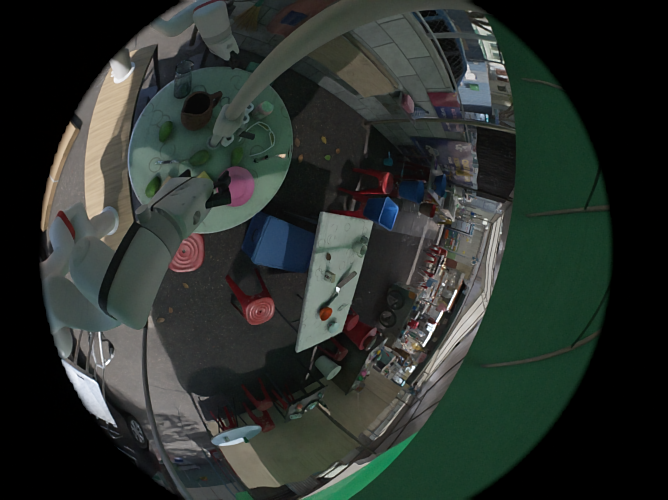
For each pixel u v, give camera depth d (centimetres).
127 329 79.2
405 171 317.0
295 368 278.6
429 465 12.2
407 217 385.0
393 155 271.2
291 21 44.0
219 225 69.8
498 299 38.7
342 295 156.0
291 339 243.4
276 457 144.0
